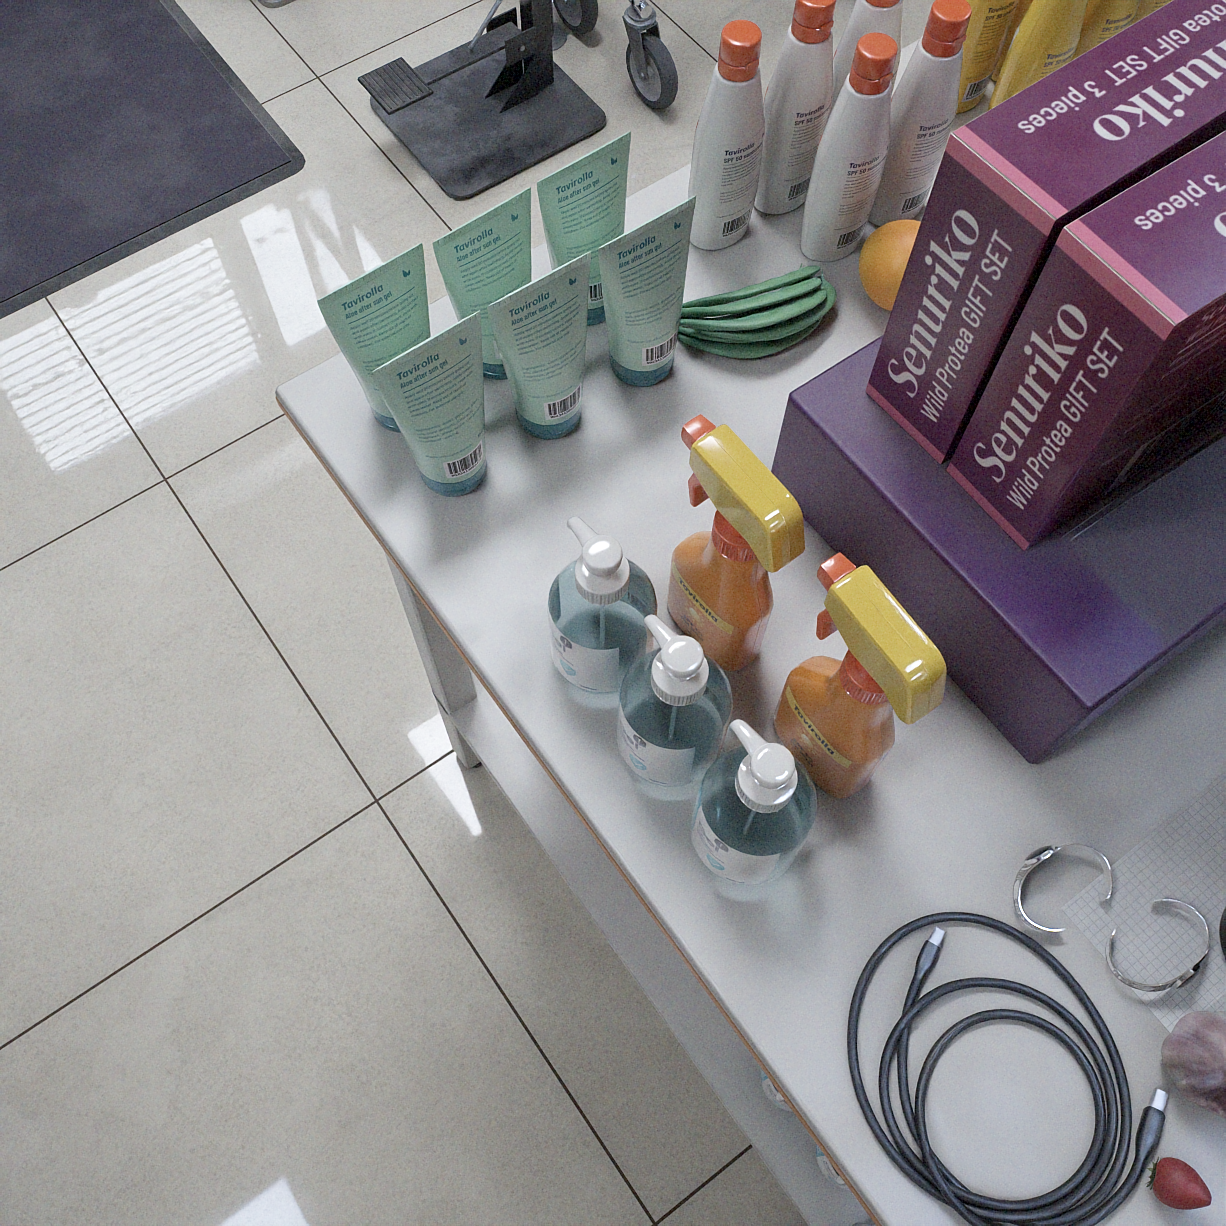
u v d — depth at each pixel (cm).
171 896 147.2
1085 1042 65.7
